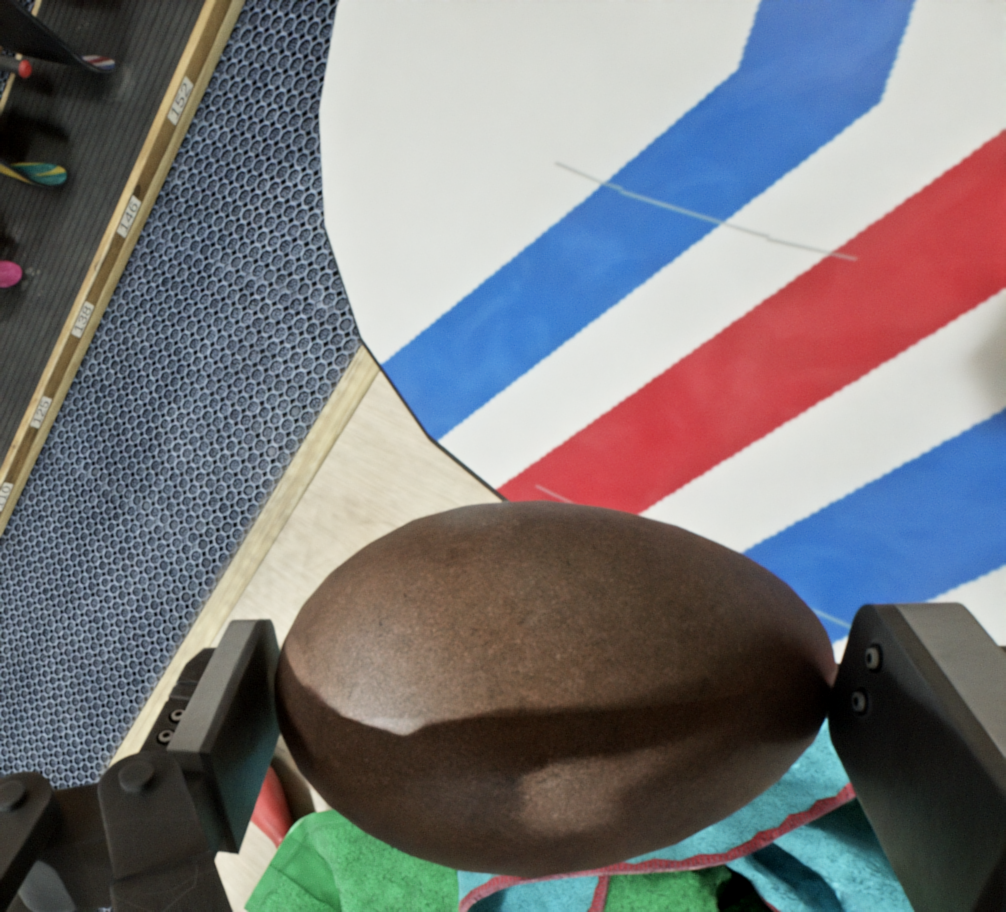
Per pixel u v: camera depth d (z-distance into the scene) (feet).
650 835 0.304
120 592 5.108
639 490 0.836
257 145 4.385
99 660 5.238
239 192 4.446
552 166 0.837
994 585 0.682
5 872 0.302
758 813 0.880
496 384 0.900
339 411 1.290
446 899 1.044
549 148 0.834
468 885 0.969
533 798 0.294
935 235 0.700
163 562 4.882
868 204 0.725
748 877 0.895
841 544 0.739
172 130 4.582
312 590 1.328
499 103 0.839
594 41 0.801
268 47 4.309
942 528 0.700
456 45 0.831
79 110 5.047
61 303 5.195
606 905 0.932
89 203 5.015
